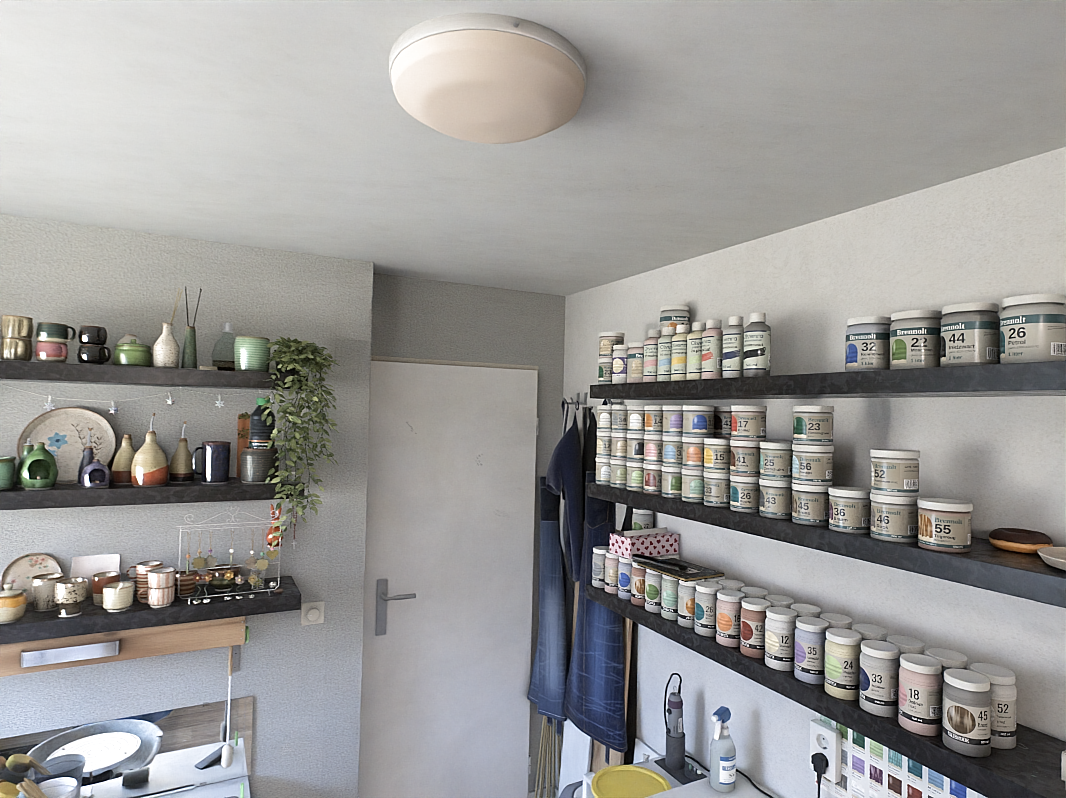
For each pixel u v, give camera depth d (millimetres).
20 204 1854
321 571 2377
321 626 2375
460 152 1408
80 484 1914
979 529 1429
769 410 1967
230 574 2016
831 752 1713
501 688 2895
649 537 2232
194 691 2179
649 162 1439
